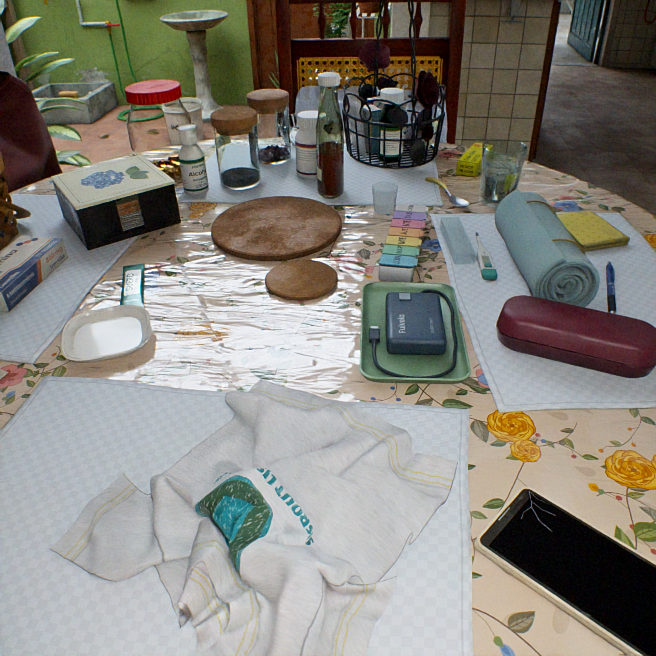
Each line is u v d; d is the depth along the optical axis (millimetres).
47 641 391
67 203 858
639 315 690
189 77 4178
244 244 833
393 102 1006
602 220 863
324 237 844
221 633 393
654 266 780
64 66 4221
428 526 463
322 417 539
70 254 843
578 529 447
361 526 453
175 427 558
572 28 5846
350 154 1129
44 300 744
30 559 444
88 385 607
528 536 444
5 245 867
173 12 3930
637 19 4851
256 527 423
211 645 388
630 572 416
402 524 439
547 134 3590
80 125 3959
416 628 396
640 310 699
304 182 1038
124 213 868
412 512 459
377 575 427
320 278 759
